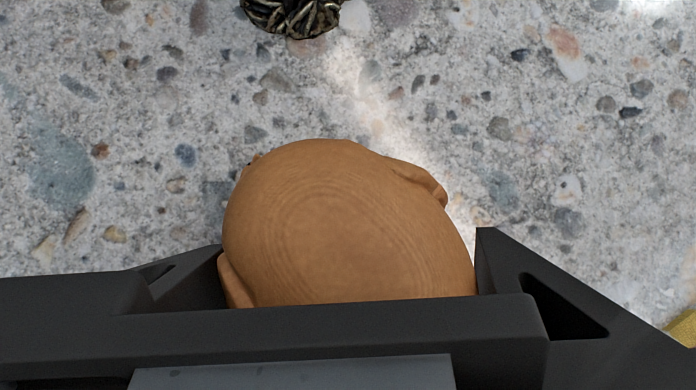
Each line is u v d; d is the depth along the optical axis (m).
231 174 0.165
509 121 0.173
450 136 0.171
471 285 0.110
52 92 0.164
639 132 0.176
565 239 0.170
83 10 0.167
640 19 0.180
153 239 0.161
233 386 0.065
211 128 0.166
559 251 0.170
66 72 0.165
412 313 0.069
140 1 0.169
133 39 0.167
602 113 0.176
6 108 0.162
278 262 0.102
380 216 0.104
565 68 0.177
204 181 0.164
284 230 0.102
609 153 0.175
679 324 0.167
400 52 0.173
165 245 0.161
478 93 0.174
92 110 0.164
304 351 0.066
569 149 0.174
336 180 0.104
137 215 0.162
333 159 0.106
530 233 0.170
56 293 0.078
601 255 0.171
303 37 0.170
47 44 0.165
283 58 0.170
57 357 0.068
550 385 0.086
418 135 0.171
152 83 0.166
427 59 0.173
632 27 0.180
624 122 0.176
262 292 0.103
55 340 0.071
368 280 0.102
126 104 0.165
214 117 0.166
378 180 0.107
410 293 0.103
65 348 0.069
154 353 0.067
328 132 0.169
